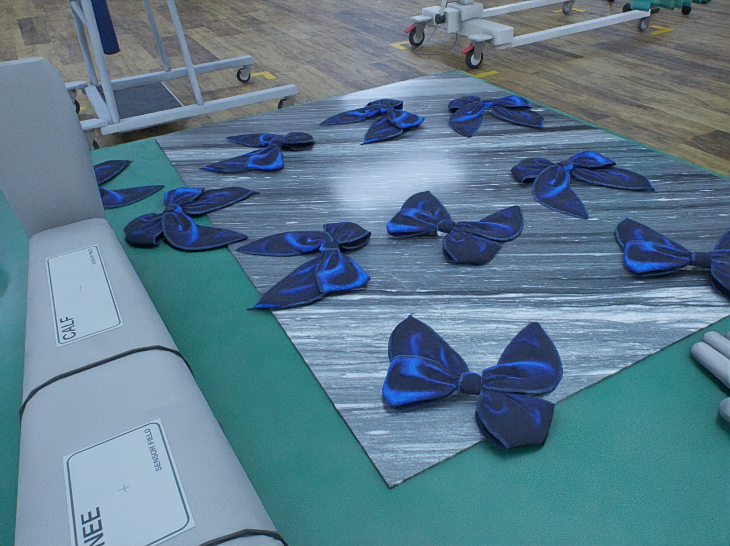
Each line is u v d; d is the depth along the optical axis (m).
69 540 0.300
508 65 2.942
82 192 0.640
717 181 0.814
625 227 0.715
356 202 0.817
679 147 2.074
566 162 0.840
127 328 0.461
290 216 0.794
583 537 0.412
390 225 0.735
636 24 3.437
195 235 0.752
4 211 0.851
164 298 0.662
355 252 0.714
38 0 4.966
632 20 3.515
